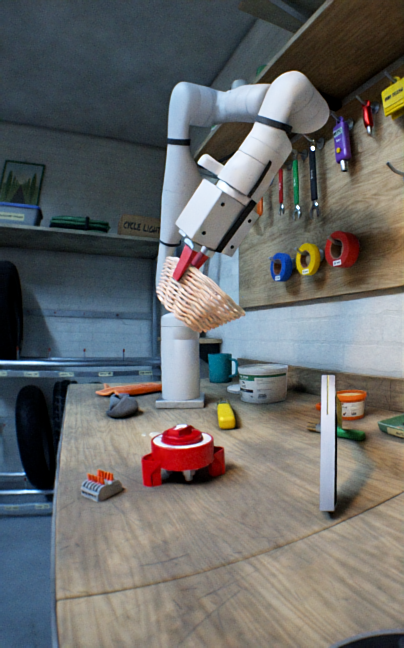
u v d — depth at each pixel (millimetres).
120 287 2378
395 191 722
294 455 455
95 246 2069
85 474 350
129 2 1306
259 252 1211
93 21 1374
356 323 819
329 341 895
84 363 1741
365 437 519
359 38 686
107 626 131
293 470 402
